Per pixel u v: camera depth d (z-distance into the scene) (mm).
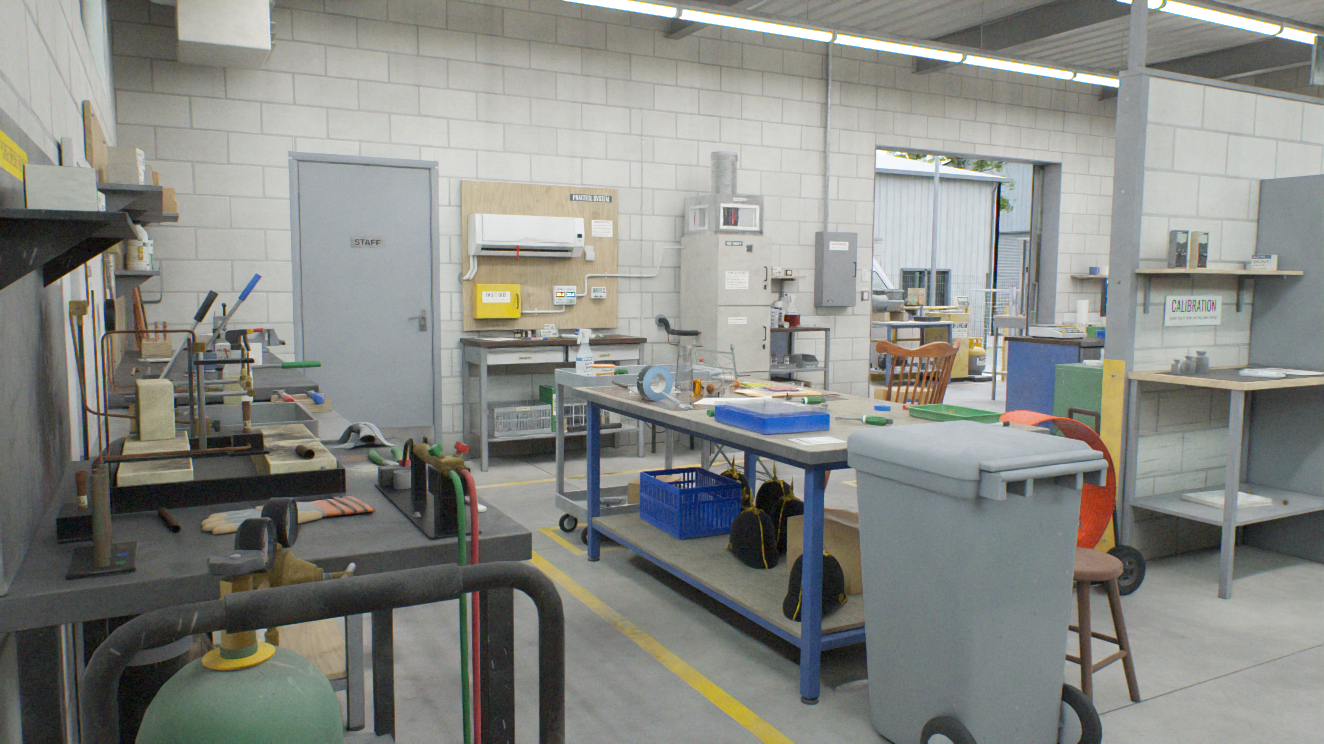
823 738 2670
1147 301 4217
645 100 7205
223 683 828
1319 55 4771
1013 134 9057
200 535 1429
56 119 2234
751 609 3143
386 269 6424
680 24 7118
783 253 7928
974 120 8807
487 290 6594
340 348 6328
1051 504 2430
